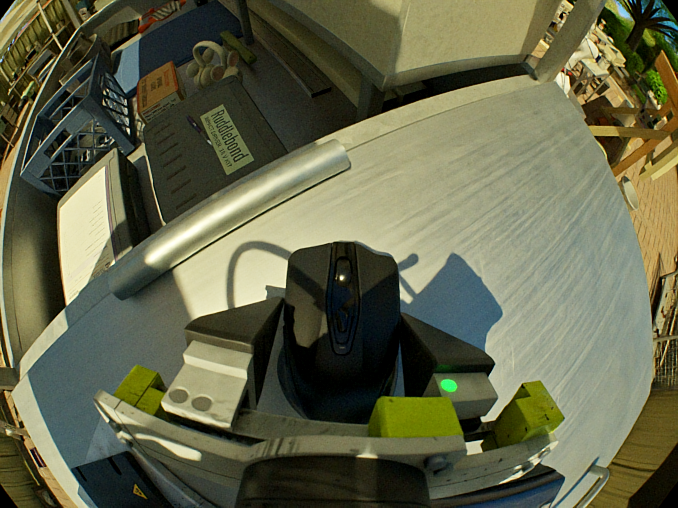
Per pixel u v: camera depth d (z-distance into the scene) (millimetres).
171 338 148
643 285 170
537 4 198
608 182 201
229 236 167
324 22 307
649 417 610
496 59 337
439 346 99
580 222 182
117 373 138
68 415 117
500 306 161
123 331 146
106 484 88
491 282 165
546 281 167
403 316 137
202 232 149
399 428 57
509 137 200
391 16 205
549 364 150
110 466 96
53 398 118
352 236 170
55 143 538
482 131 199
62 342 137
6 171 1254
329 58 667
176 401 61
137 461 110
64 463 94
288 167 158
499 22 240
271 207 173
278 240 167
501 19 233
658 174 703
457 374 85
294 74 684
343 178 180
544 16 230
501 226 176
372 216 174
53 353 132
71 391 126
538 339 155
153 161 492
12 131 1491
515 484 99
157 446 56
